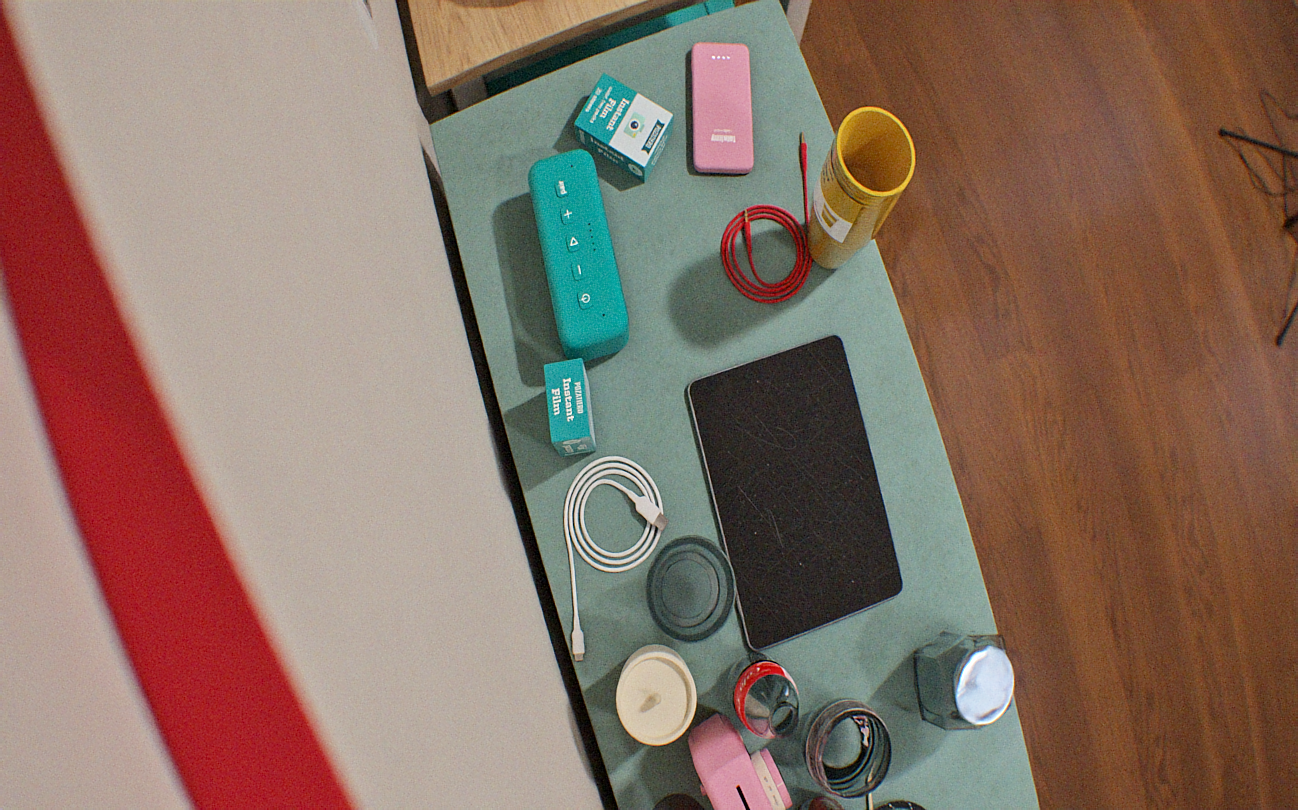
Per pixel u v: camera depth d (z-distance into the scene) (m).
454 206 0.929
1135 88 1.856
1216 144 1.839
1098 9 1.891
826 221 0.794
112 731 0.136
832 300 0.914
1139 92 1.855
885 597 0.859
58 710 0.120
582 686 0.854
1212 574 1.670
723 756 0.728
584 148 0.939
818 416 0.887
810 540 0.868
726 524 0.871
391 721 0.318
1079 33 1.876
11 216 0.125
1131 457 1.713
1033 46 1.865
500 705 0.535
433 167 1.046
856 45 1.855
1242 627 1.649
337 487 0.343
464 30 1.029
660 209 0.928
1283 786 1.581
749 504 0.874
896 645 0.859
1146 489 1.702
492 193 0.931
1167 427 1.724
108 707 0.138
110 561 0.144
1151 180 1.817
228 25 0.326
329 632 0.284
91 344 0.130
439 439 0.608
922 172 1.808
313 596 0.279
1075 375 1.741
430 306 0.735
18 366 0.135
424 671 0.389
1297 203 1.821
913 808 0.825
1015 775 0.836
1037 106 1.839
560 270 0.843
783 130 0.943
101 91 0.193
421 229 0.802
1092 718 1.627
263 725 0.152
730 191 0.931
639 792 0.837
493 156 0.938
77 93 0.178
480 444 0.808
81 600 0.140
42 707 0.116
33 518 0.129
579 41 1.136
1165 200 1.809
